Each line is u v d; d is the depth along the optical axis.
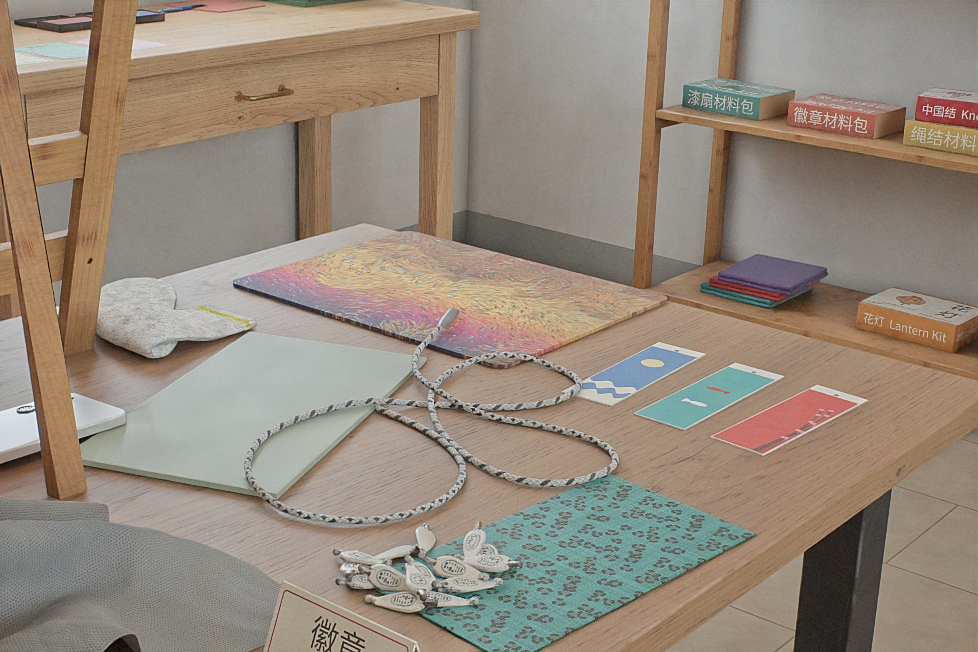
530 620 0.854
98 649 0.751
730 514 0.993
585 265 3.998
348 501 0.995
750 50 3.544
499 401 1.167
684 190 3.749
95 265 1.209
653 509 0.993
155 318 1.250
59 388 0.979
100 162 1.160
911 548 2.600
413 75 3.227
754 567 0.944
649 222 3.429
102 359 1.228
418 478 1.032
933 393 1.209
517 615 0.859
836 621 1.258
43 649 0.758
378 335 1.301
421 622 0.852
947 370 3.053
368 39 3.028
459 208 4.188
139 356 1.237
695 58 3.641
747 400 1.184
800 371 1.248
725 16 3.524
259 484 0.995
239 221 3.559
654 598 0.885
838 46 3.403
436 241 1.566
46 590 0.836
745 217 3.658
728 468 1.062
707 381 1.216
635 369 1.238
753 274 3.404
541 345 1.277
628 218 3.875
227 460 1.039
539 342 1.284
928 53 3.275
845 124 3.139
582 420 1.136
